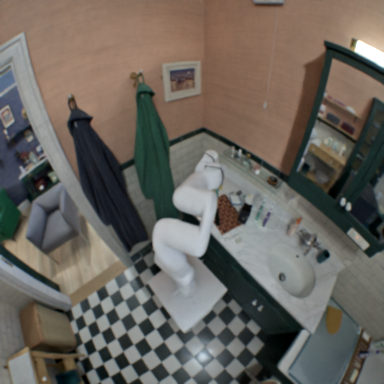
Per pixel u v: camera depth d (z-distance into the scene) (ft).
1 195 5.007
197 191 1.539
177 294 2.854
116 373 3.209
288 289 3.029
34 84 1.233
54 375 2.115
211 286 2.944
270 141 3.041
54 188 5.487
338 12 0.624
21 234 6.443
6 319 1.736
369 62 0.604
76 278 5.278
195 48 2.811
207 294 2.844
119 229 3.823
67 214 4.872
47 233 4.848
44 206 5.237
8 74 3.037
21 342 1.806
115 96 2.475
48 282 4.260
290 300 2.429
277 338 3.451
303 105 2.062
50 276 5.133
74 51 1.443
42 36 0.880
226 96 3.330
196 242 1.398
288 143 2.706
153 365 3.560
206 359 3.723
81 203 3.102
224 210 3.892
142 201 4.551
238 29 2.054
